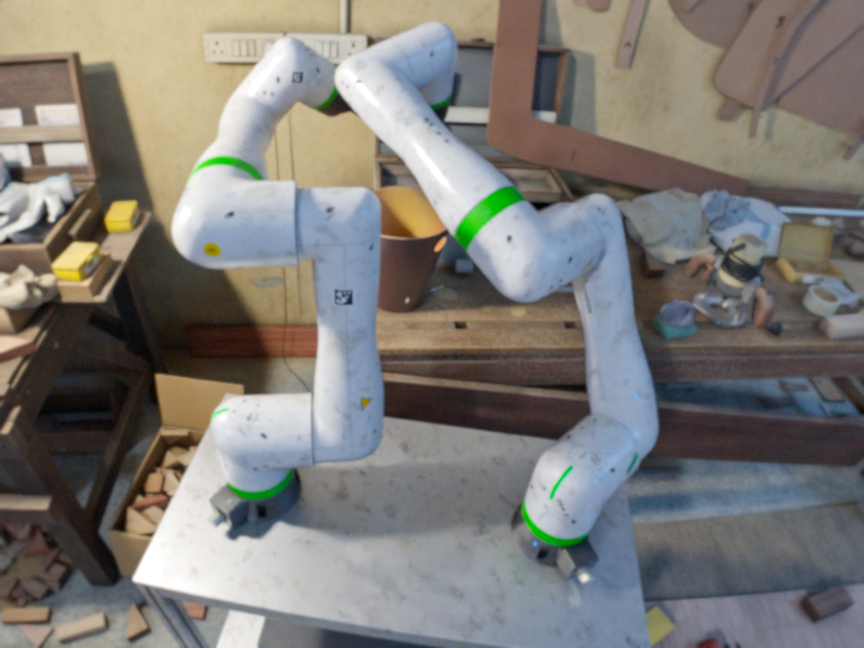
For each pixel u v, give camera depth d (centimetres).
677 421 155.8
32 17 153.6
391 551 104.0
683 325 144.3
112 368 233.8
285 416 95.7
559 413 148.4
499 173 84.6
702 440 163.5
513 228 79.8
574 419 150.7
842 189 219.6
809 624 162.3
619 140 199.2
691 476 213.6
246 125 95.1
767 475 215.7
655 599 169.8
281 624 138.7
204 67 170.4
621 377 98.0
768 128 199.4
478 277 161.8
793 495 208.5
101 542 157.9
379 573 100.5
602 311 95.2
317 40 164.2
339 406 92.2
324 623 95.3
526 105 176.1
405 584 99.2
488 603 97.5
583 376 149.6
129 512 155.2
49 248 137.8
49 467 131.0
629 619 96.3
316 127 187.2
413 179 183.2
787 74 183.2
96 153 164.5
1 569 155.9
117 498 189.0
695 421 156.7
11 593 154.9
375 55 90.6
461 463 120.8
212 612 162.4
